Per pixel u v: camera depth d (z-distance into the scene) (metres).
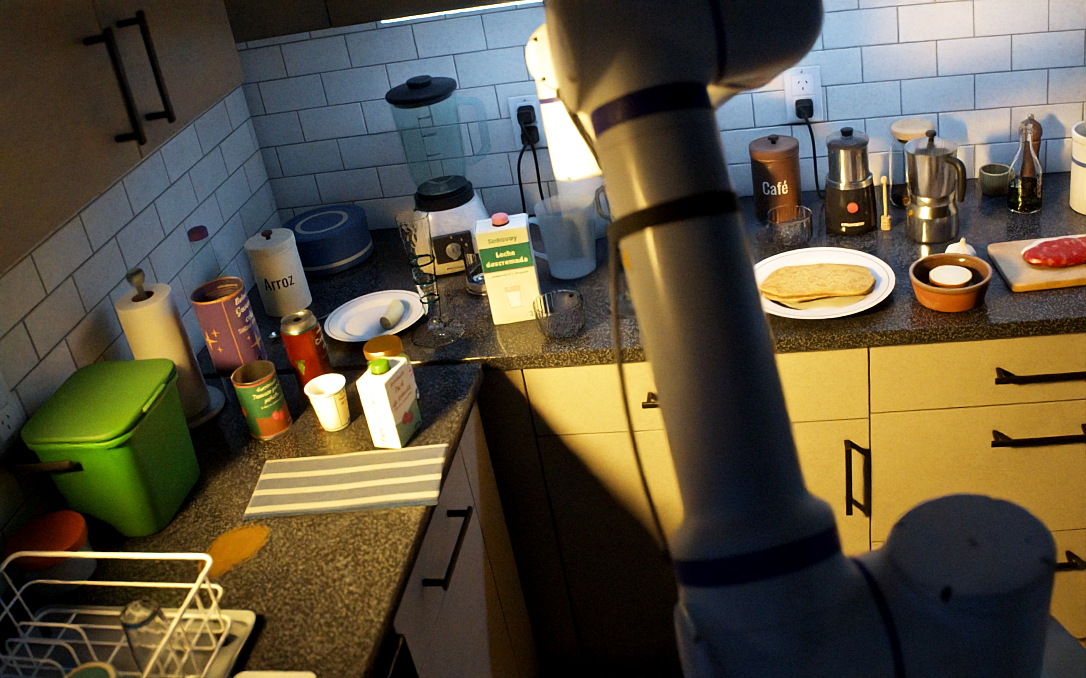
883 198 2.042
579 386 1.911
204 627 1.364
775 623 0.907
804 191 2.290
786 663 0.904
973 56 2.088
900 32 2.089
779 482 0.941
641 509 2.028
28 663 1.342
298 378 1.810
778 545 0.911
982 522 0.974
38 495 1.593
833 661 0.905
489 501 1.937
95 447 1.464
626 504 2.028
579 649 2.244
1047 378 1.718
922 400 1.819
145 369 1.611
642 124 0.962
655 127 0.960
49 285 1.661
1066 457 1.832
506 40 2.225
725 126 2.246
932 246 1.974
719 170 0.973
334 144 2.402
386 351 1.722
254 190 2.397
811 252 1.984
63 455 1.493
